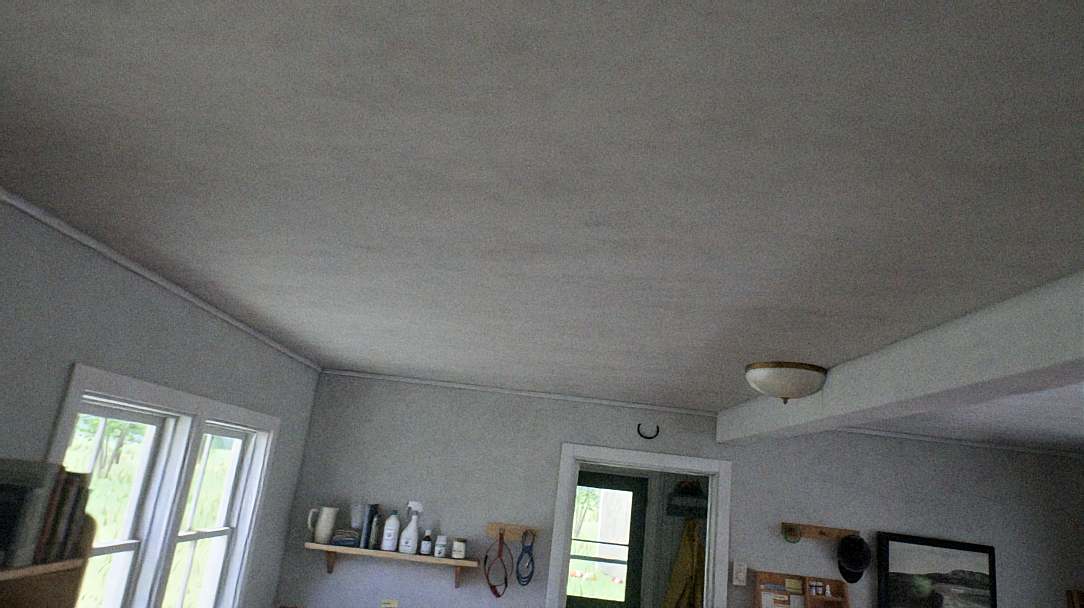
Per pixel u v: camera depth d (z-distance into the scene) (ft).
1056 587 12.492
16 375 5.619
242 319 9.357
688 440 13.042
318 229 5.383
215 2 2.793
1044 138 3.080
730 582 12.395
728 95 3.028
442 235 5.201
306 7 2.760
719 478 12.820
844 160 3.462
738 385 10.080
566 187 4.133
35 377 5.833
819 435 13.120
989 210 3.816
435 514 12.593
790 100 3.013
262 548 11.340
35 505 5.110
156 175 4.668
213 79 3.376
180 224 5.643
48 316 5.905
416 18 2.751
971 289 5.071
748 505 12.753
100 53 3.260
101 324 6.617
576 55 2.870
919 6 2.387
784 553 12.545
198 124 3.863
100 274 6.521
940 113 2.983
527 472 12.824
